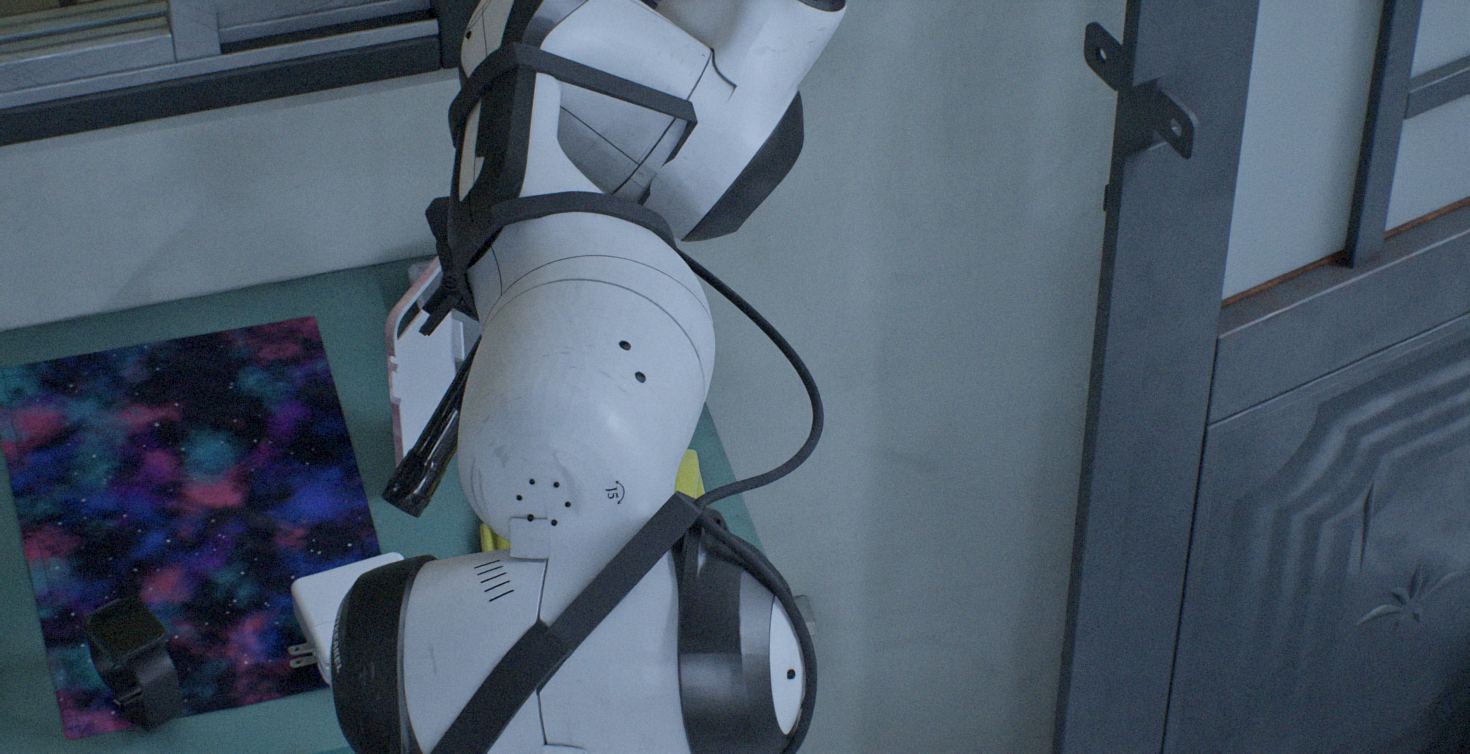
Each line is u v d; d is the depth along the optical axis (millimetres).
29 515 2403
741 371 2759
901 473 2886
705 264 2673
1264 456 2707
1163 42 2303
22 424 2463
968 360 2817
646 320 1730
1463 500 2892
